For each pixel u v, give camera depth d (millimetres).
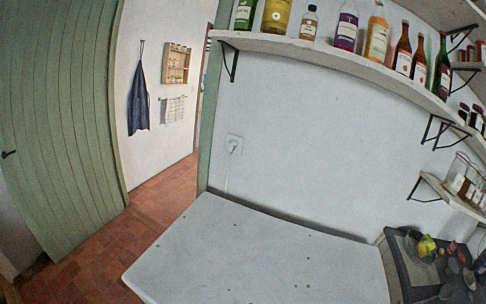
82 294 599
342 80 512
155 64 1540
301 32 398
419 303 217
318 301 374
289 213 795
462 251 333
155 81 1642
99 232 1146
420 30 288
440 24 179
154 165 2084
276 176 745
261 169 757
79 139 860
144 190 1826
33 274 371
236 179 824
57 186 730
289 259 514
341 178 644
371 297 360
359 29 413
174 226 556
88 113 877
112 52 888
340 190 664
